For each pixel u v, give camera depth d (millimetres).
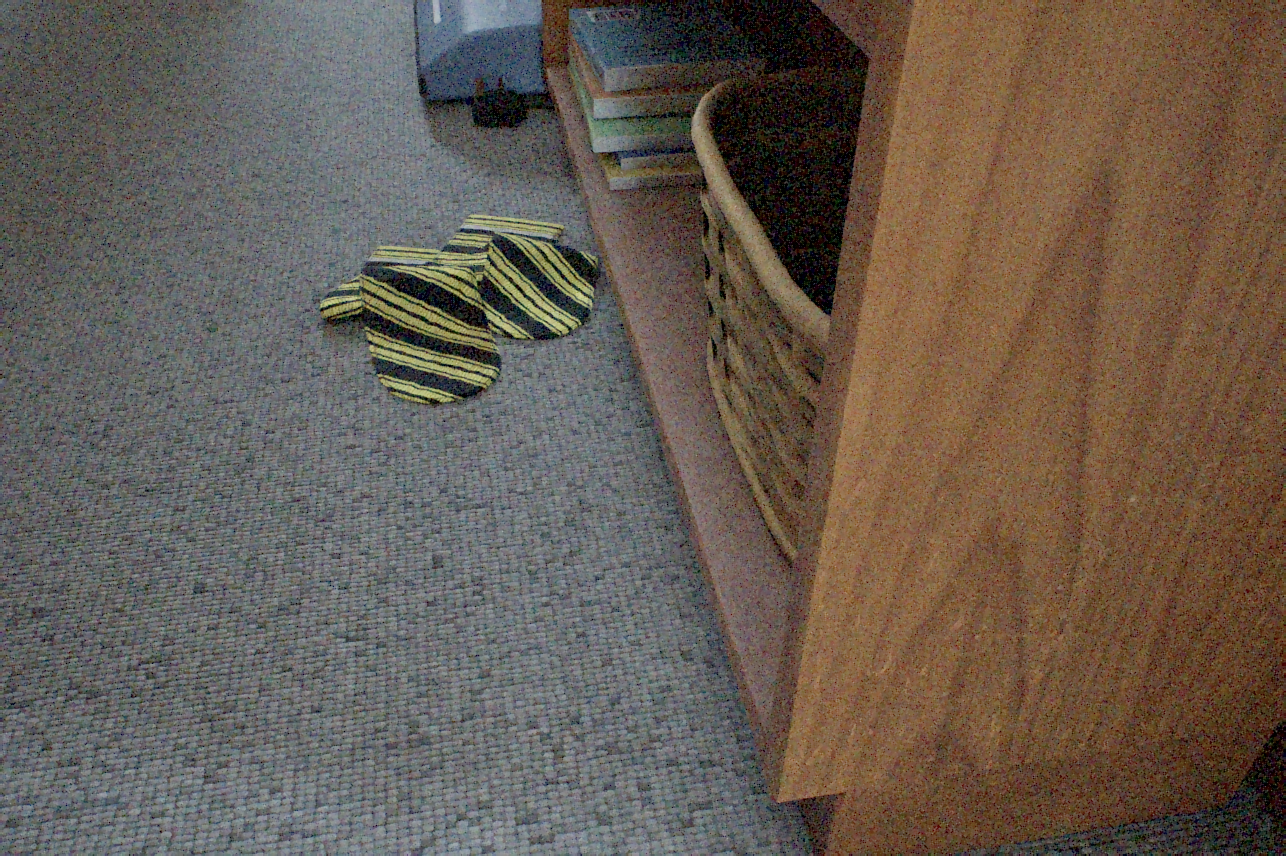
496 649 548
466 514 628
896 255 256
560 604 573
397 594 578
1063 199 254
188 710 517
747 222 434
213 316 796
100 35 1291
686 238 720
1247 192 263
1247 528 348
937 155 241
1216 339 292
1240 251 274
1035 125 241
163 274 844
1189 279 277
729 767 495
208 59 1228
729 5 973
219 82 1171
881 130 236
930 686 372
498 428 692
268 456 668
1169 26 231
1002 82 232
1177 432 313
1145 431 310
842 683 361
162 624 560
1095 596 356
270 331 780
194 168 998
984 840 458
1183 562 353
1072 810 456
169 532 614
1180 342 291
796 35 959
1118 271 271
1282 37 238
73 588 579
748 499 514
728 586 469
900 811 430
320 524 620
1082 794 448
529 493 643
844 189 612
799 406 422
